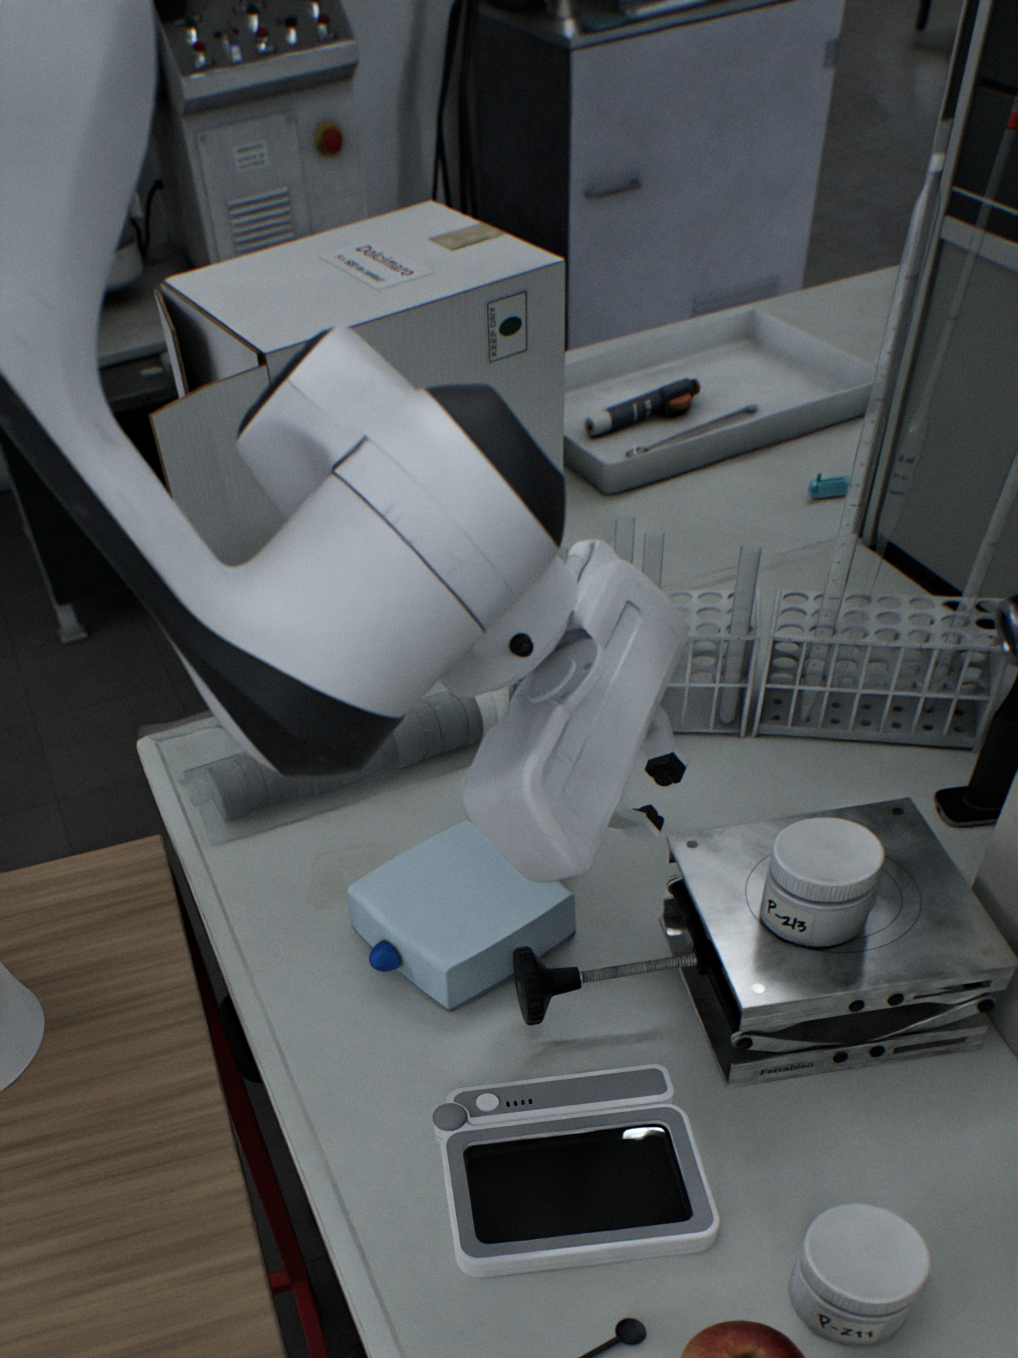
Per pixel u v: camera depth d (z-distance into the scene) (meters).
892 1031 0.775
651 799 0.988
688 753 1.020
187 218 2.666
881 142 4.648
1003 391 0.977
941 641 0.918
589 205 2.892
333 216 2.602
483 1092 0.791
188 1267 0.742
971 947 0.738
